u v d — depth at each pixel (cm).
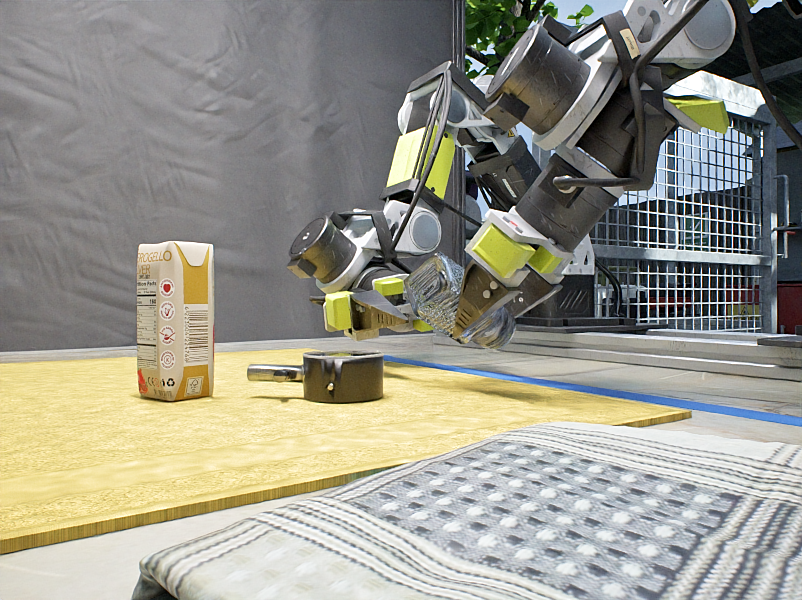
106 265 84.8
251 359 67.6
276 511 15.0
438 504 15.5
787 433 32.4
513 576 12.2
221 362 64.5
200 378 41.0
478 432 30.9
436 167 68.3
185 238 90.9
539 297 49.7
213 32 92.8
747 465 17.5
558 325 75.4
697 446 19.3
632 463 18.3
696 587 11.8
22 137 79.1
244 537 13.6
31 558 17.0
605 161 40.6
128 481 22.8
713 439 20.0
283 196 99.8
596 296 167.5
